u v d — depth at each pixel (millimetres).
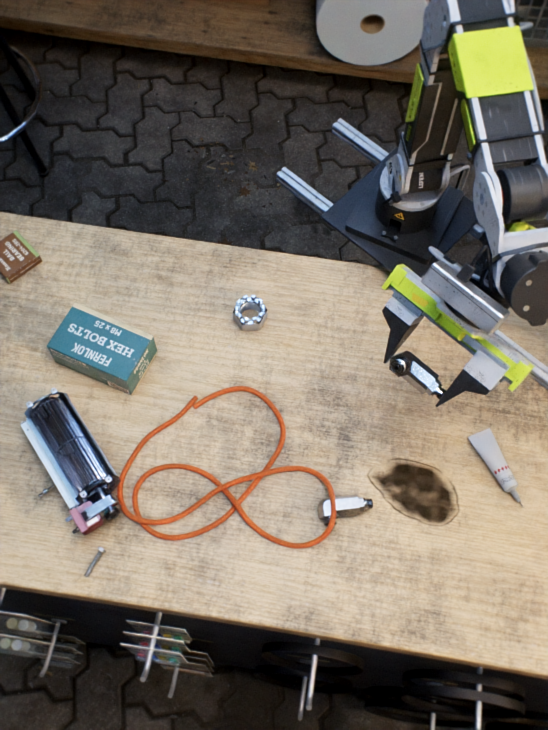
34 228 1371
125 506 1177
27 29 2578
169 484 1198
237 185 2528
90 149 2575
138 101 2652
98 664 1972
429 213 1292
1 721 1924
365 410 1247
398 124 2631
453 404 1253
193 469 1201
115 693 1947
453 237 1341
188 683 1957
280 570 1151
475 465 1214
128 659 1977
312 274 1342
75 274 1337
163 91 2670
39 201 2496
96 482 1127
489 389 931
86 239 1364
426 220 1307
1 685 1957
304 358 1281
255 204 2500
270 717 1934
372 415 1244
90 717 1927
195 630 1415
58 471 1166
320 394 1257
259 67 2713
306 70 2710
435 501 1192
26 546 1162
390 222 1333
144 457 1215
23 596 1350
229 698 1944
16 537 1167
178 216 2480
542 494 1198
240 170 2550
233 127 2615
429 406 1251
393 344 983
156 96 2661
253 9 2520
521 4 2437
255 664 1787
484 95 886
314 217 2484
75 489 1193
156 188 2525
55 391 1184
